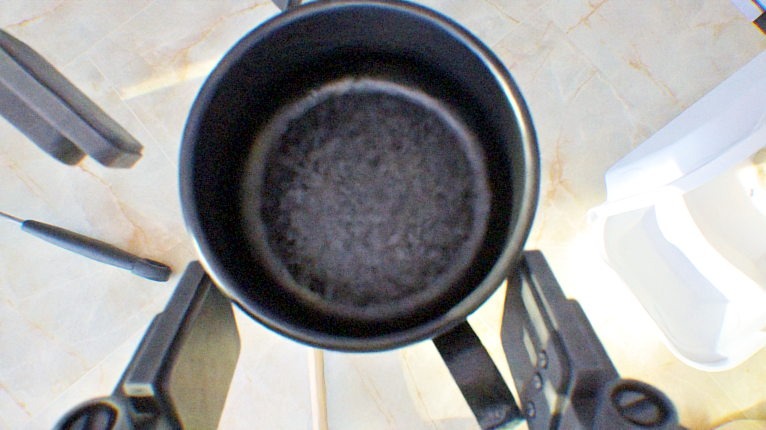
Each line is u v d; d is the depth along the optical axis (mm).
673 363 394
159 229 403
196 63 426
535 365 101
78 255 398
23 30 429
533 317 102
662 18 442
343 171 165
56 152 108
